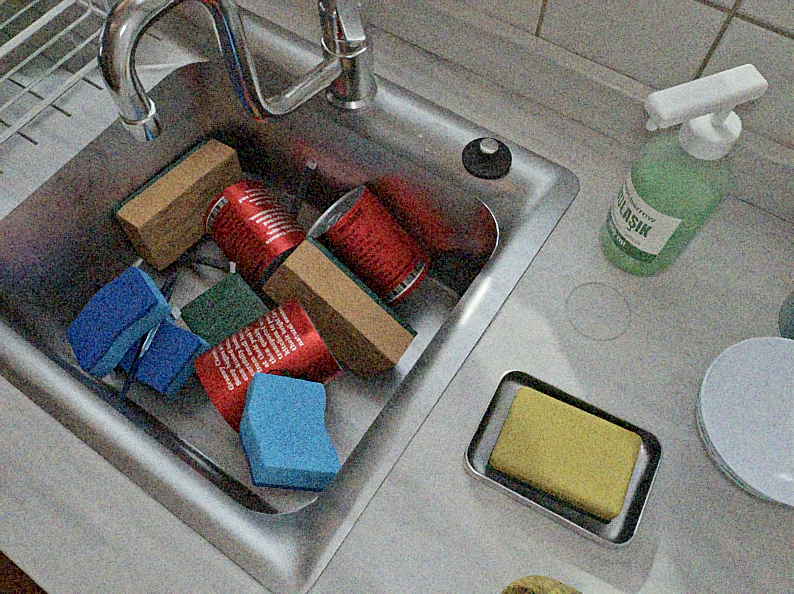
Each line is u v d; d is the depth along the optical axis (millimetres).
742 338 523
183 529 459
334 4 514
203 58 671
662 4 509
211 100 715
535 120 631
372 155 635
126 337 628
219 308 681
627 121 592
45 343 651
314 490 498
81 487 473
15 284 625
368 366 653
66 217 641
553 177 597
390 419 492
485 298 539
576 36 579
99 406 499
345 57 575
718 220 576
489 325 530
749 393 485
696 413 448
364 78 604
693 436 487
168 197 695
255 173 817
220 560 449
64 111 637
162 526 460
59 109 638
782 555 448
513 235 568
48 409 498
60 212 632
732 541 452
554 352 519
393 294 664
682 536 454
